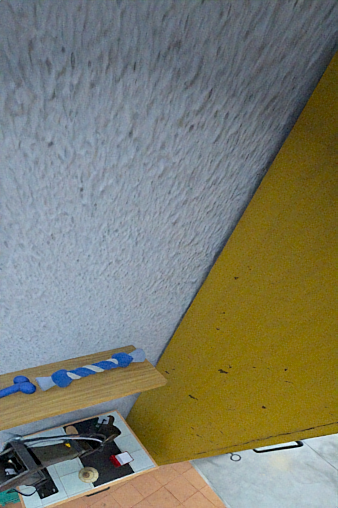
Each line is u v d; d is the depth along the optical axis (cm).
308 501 140.2
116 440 79.6
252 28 14.1
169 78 14.8
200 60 14.6
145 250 26.5
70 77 13.5
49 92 13.8
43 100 14.0
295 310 24.9
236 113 17.6
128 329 40.7
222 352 37.0
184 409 56.5
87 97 14.5
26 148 15.7
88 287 28.8
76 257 24.5
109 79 14.1
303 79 17.0
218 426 47.4
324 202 19.3
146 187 20.4
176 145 18.2
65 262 24.6
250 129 18.9
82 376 38.1
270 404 33.6
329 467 153.5
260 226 24.1
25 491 68.9
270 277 25.6
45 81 13.4
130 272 28.8
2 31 11.6
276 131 19.6
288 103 18.1
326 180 18.6
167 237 25.8
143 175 19.4
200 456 60.8
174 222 24.4
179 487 143.6
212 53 14.5
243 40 14.4
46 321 32.0
